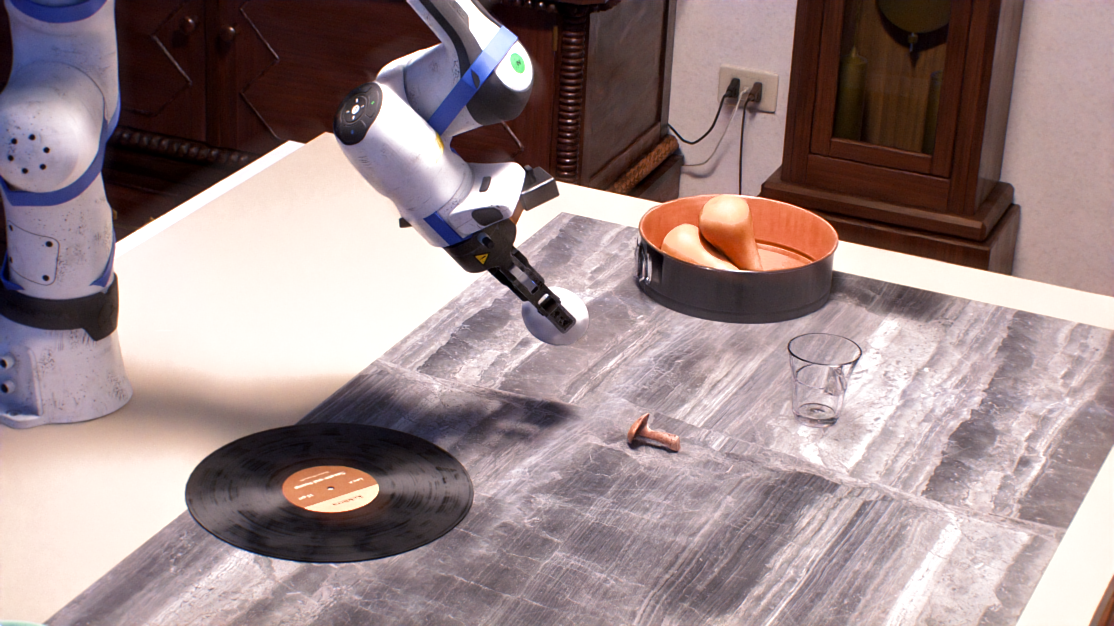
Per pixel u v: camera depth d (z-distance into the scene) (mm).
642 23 4462
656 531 2491
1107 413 2794
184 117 4533
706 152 4718
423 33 4267
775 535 2496
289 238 3143
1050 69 4393
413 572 2393
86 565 2380
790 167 4429
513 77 2496
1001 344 2951
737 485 2590
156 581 2357
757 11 4570
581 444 2658
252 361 2808
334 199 3273
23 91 2478
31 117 2453
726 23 4603
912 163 4334
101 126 2544
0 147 2461
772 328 2961
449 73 2497
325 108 4403
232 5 4402
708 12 4609
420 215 2526
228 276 3024
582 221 3244
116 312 2657
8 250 2615
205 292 2977
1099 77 4364
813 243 3124
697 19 4623
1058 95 4405
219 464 2572
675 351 2887
